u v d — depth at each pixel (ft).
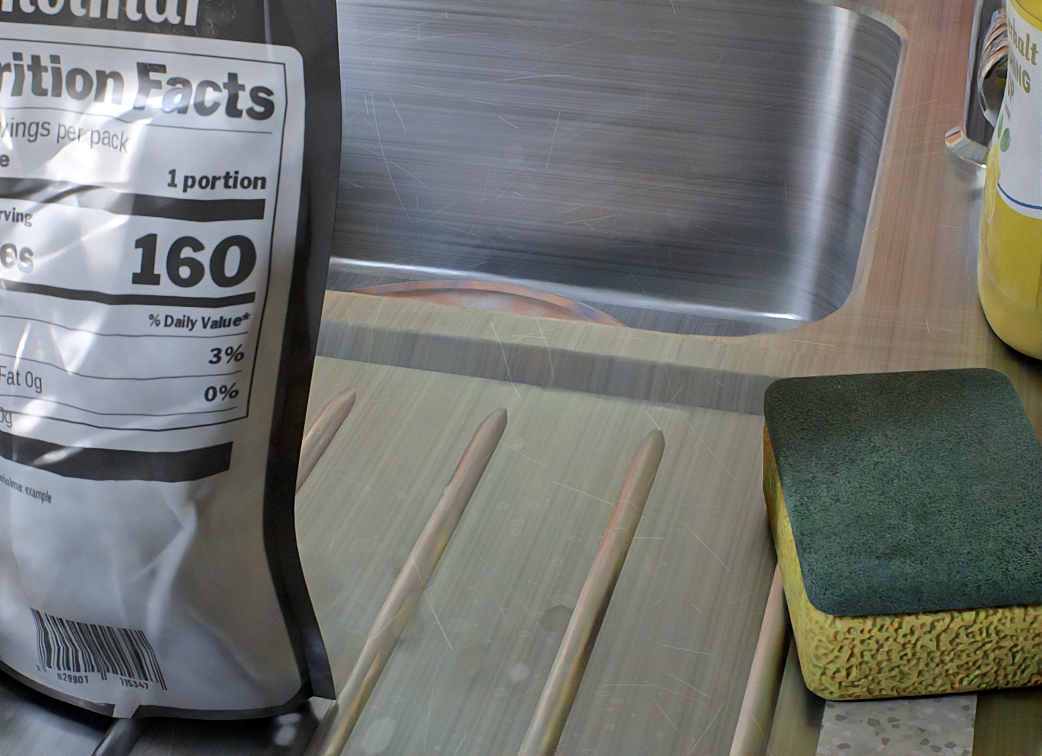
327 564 1.512
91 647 1.291
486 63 2.915
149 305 1.174
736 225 2.921
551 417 1.715
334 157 1.142
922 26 2.624
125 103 1.159
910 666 1.318
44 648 1.308
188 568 1.227
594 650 1.416
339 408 1.712
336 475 1.628
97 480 1.200
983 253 1.824
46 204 1.180
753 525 1.563
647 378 1.753
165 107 1.151
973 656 1.314
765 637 1.417
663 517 1.574
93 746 1.311
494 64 2.912
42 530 1.219
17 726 1.327
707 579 1.496
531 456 1.657
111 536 1.208
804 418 1.493
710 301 2.985
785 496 1.418
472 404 1.735
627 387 1.752
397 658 1.406
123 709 1.322
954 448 1.439
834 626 1.302
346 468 1.638
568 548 1.534
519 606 1.464
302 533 1.550
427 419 1.712
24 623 1.298
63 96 1.173
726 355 1.775
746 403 1.727
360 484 1.616
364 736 1.327
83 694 1.323
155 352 1.178
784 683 1.380
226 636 1.269
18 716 1.337
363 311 1.851
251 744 1.317
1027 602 1.292
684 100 2.858
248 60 1.126
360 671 1.377
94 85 1.167
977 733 1.303
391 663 1.401
